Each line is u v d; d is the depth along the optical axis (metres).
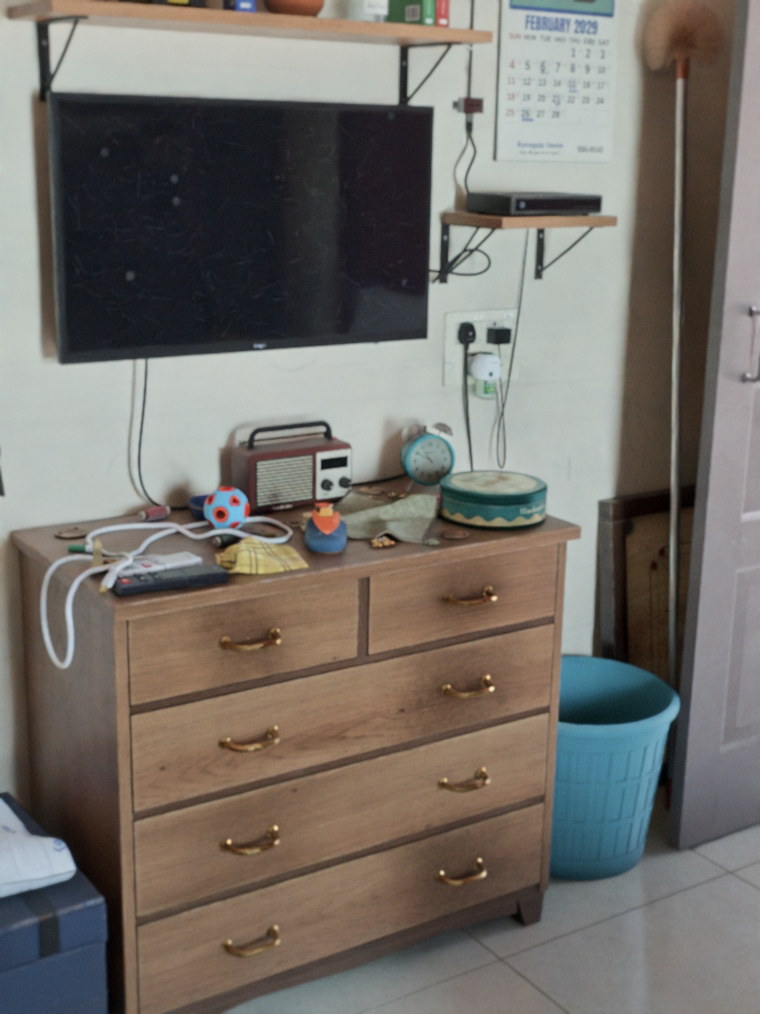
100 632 2.041
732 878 2.816
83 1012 2.088
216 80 2.349
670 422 3.135
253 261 2.376
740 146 2.538
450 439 2.800
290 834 2.253
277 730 2.186
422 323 2.600
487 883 2.530
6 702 2.396
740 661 2.883
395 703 2.312
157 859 2.122
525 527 2.390
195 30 2.259
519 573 2.399
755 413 2.739
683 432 3.166
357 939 2.386
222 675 2.111
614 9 2.764
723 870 2.847
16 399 2.283
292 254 2.415
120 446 2.405
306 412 2.597
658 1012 2.375
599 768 2.698
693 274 3.069
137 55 2.263
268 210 2.370
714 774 2.911
